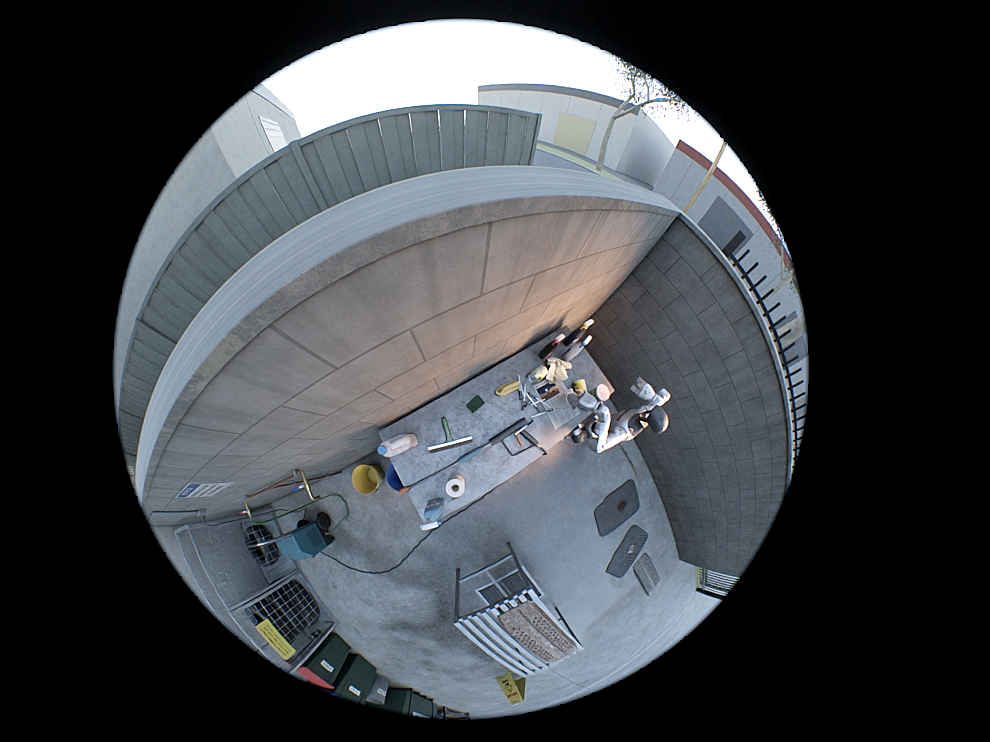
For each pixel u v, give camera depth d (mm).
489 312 544
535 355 1151
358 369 430
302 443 596
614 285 1126
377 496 1595
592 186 300
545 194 238
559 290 672
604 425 724
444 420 992
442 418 998
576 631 796
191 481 228
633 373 1488
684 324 840
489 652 492
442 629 980
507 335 814
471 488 885
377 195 239
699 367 810
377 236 191
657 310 1018
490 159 1285
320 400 439
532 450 949
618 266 791
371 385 537
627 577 1051
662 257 787
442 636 927
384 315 333
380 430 1076
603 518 1432
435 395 1044
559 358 1143
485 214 236
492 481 896
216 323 153
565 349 1166
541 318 864
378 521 1498
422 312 387
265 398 295
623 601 878
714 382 700
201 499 345
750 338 349
